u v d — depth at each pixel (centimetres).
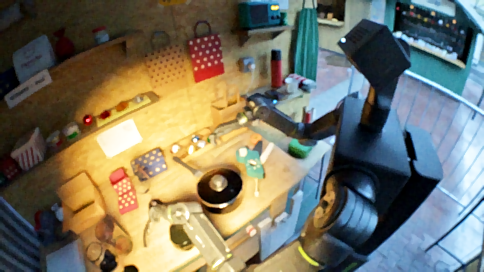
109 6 57.1
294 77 132.1
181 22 80.5
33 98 51.7
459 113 261.9
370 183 31.3
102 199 80.3
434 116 258.9
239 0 91.2
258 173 85.4
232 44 103.7
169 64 84.8
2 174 42.0
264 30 93.7
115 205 80.1
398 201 36.4
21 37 37.2
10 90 35.6
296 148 123.6
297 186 94.5
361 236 26.6
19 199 57.9
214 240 51.0
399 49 23.3
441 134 219.6
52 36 47.2
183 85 94.7
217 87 112.2
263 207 77.2
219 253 47.8
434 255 101.0
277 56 116.2
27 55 36.4
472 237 92.5
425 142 35.8
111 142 86.4
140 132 95.0
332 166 36.3
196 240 52.2
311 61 148.2
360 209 27.7
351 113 44.1
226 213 71.9
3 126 44.0
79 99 67.3
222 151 102.2
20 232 55.5
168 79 88.2
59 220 70.9
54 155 55.5
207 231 52.7
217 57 98.7
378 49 24.7
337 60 489.6
